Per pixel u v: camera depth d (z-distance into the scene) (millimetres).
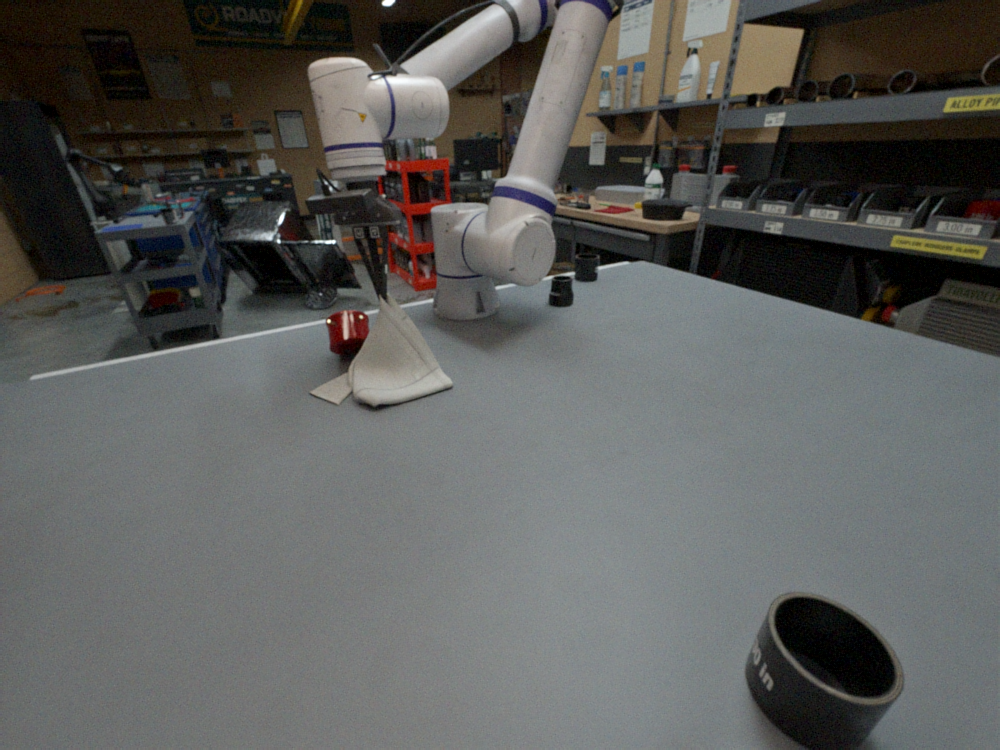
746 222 1817
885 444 659
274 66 7618
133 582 498
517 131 6299
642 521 547
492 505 581
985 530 514
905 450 645
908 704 364
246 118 7728
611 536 528
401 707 377
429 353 895
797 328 1052
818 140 1931
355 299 4092
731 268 2040
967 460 621
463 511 574
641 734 353
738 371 877
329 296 3915
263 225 3778
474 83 9245
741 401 780
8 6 6042
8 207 4997
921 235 1347
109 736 366
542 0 976
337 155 711
